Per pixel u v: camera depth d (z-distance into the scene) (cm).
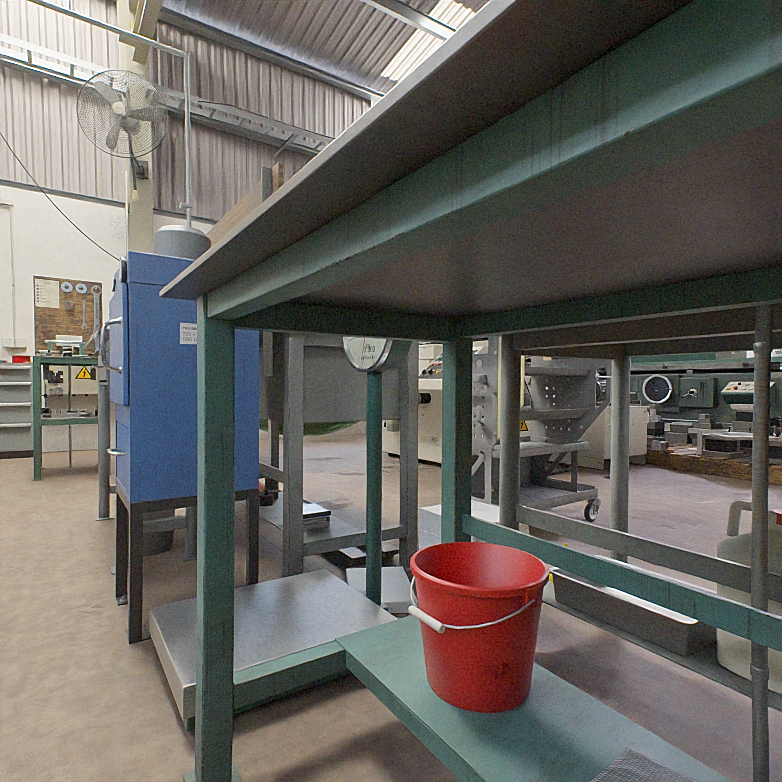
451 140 30.5
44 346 400.6
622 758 69.9
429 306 93.5
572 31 21.4
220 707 84.4
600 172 25.5
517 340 118.7
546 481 272.6
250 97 610.6
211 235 211.7
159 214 552.0
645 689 113.6
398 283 72.6
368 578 139.4
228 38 588.5
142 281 130.9
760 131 29.9
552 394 269.0
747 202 41.1
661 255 57.1
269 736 97.4
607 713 79.2
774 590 78.9
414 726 78.6
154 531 187.1
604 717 78.2
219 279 70.9
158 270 132.9
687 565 89.2
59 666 122.0
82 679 116.6
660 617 98.6
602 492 320.1
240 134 600.2
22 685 114.8
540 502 222.0
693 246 53.6
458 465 111.5
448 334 109.7
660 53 20.7
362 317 97.9
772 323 77.3
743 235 49.9
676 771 68.1
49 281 401.5
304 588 139.9
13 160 492.1
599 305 82.0
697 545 216.0
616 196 39.5
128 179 528.5
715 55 19.1
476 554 96.9
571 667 121.6
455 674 79.1
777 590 78.6
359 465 419.3
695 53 19.6
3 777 89.0
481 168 29.1
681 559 90.0
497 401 215.1
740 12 18.4
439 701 81.3
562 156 24.6
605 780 66.1
